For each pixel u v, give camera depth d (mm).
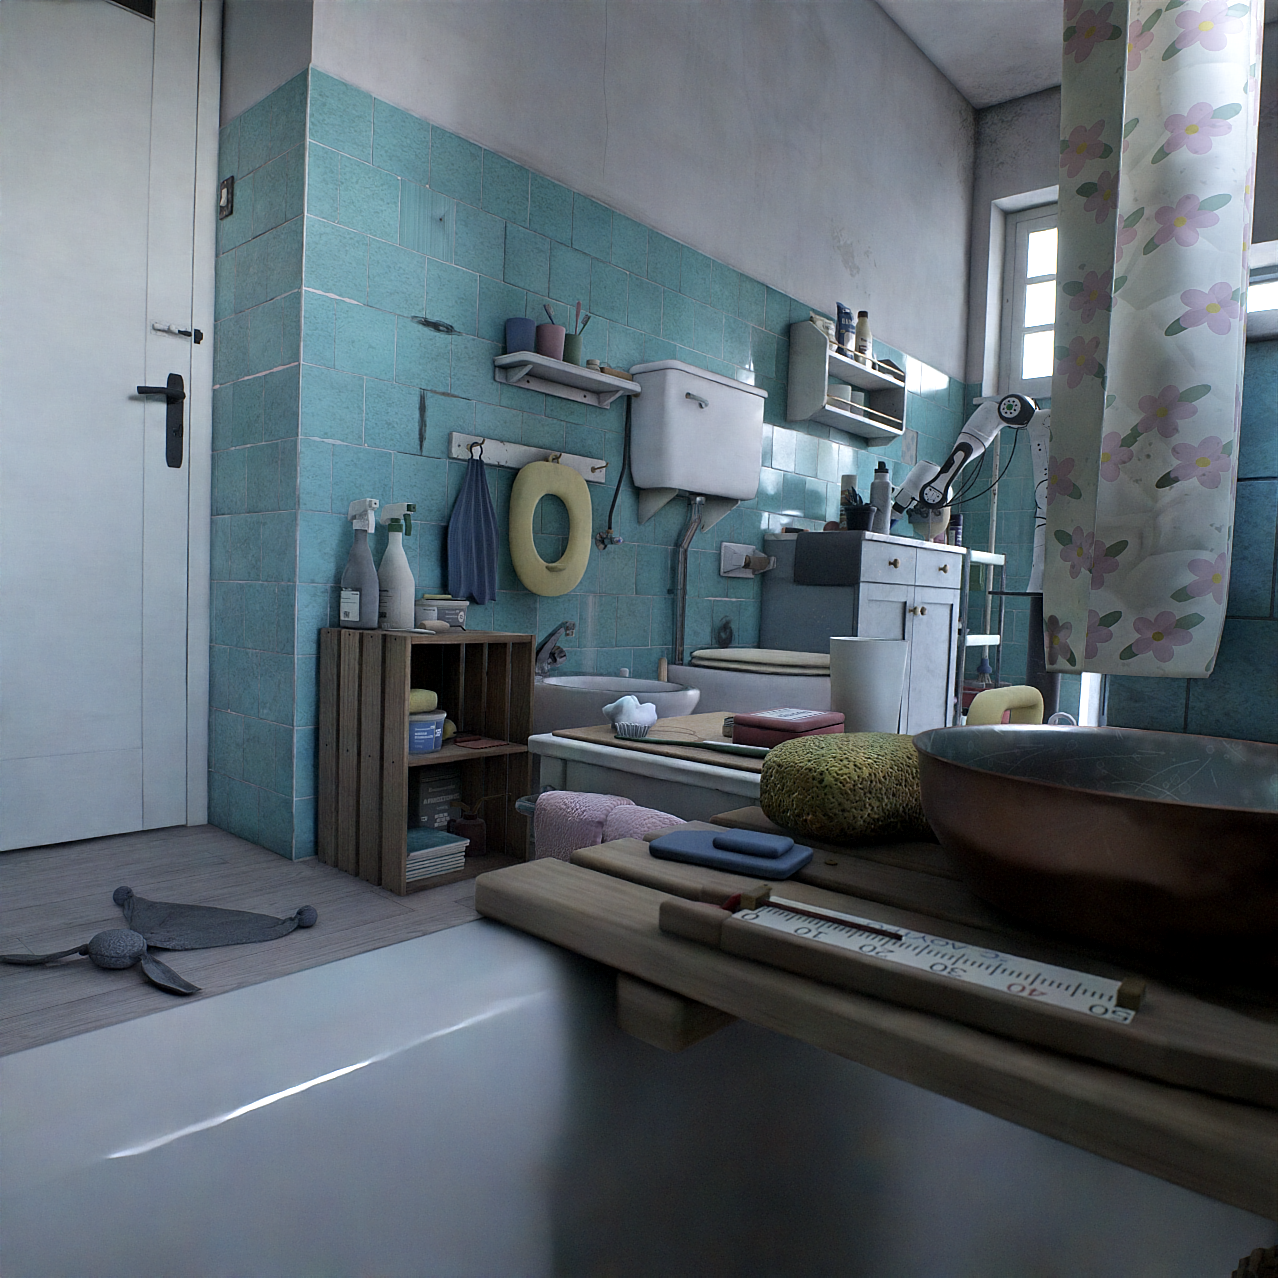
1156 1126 222
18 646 1918
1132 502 848
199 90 2101
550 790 852
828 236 3395
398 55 2021
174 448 2122
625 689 2305
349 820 1885
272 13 1981
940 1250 527
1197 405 814
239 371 2084
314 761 1986
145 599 2100
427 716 1829
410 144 2053
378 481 2056
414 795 2045
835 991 289
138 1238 226
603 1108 342
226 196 2103
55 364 1931
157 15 2019
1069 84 851
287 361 1938
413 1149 284
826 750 471
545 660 2317
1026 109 4157
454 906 1728
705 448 2639
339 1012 301
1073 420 836
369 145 1977
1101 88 816
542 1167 318
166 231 2074
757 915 322
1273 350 982
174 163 2074
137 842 2056
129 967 1389
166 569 2131
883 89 3632
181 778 2189
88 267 1964
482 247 2222
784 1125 425
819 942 299
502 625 2352
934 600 3370
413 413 2111
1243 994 302
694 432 2597
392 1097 285
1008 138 4215
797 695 2406
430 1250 282
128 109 1996
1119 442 858
